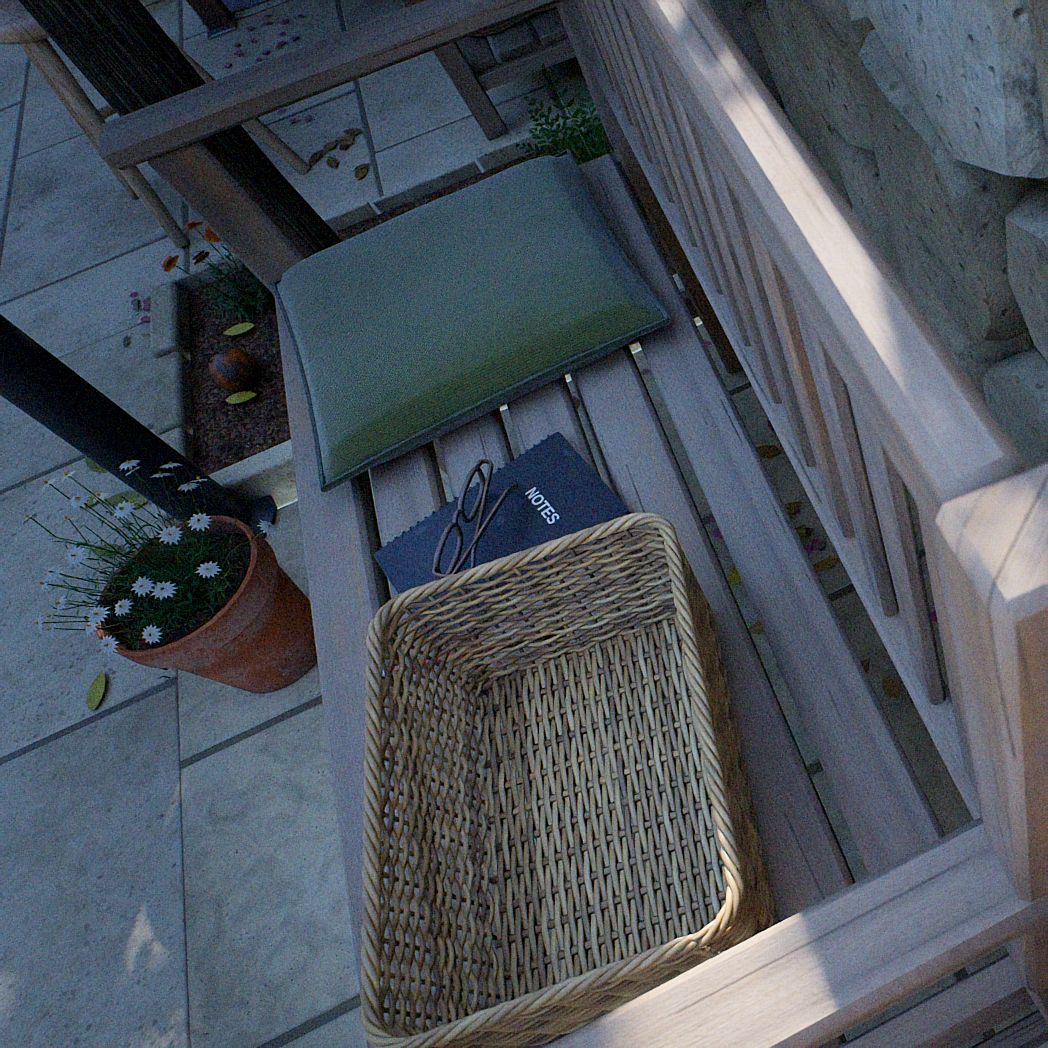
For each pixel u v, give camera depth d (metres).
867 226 0.881
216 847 1.293
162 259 2.007
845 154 0.863
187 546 1.241
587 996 0.623
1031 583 0.286
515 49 2.001
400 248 1.098
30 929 1.264
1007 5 0.450
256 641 1.317
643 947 0.726
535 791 0.802
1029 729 0.346
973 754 0.445
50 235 2.107
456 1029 0.589
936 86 0.538
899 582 0.583
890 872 0.528
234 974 1.200
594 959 0.727
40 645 1.510
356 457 0.982
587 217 1.126
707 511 1.489
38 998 1.214
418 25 1.075
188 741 1.384
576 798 0.802
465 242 1.089
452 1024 0.591
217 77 2.381
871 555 0.667
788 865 0.753
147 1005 1.193
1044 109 0.459
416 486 1.003
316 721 1.378
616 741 0.820
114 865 1.298
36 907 1.279
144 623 1.250
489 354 1.003
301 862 1.268
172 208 2.101
